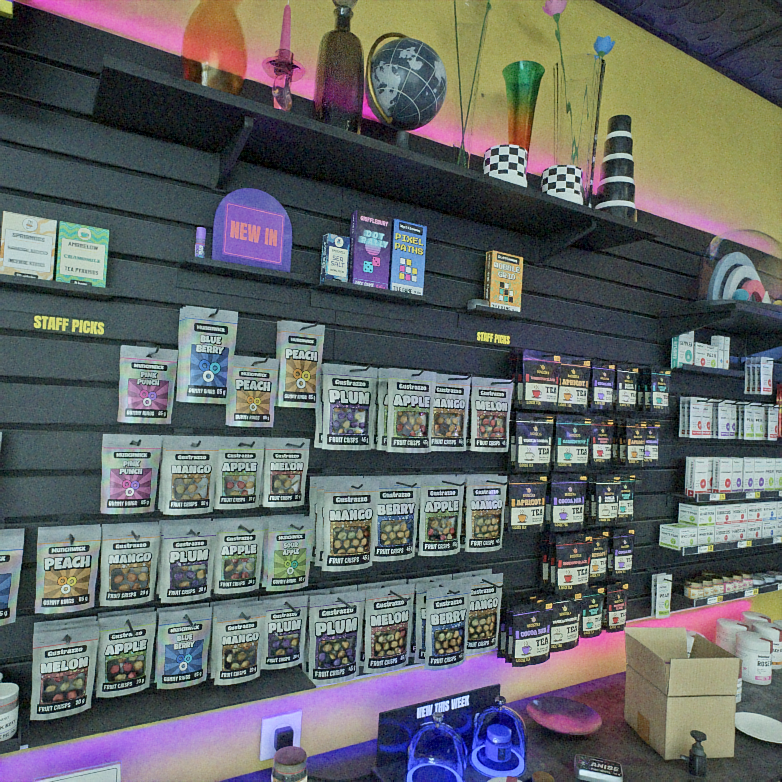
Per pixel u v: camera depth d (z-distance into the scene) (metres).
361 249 1.238
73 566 0.963
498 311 1.403
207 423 1.128
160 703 1.014
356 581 1.291
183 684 1.041
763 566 2.121
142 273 1.069
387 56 1.145
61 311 1.001
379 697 1.343
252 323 1.172
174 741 1.118
